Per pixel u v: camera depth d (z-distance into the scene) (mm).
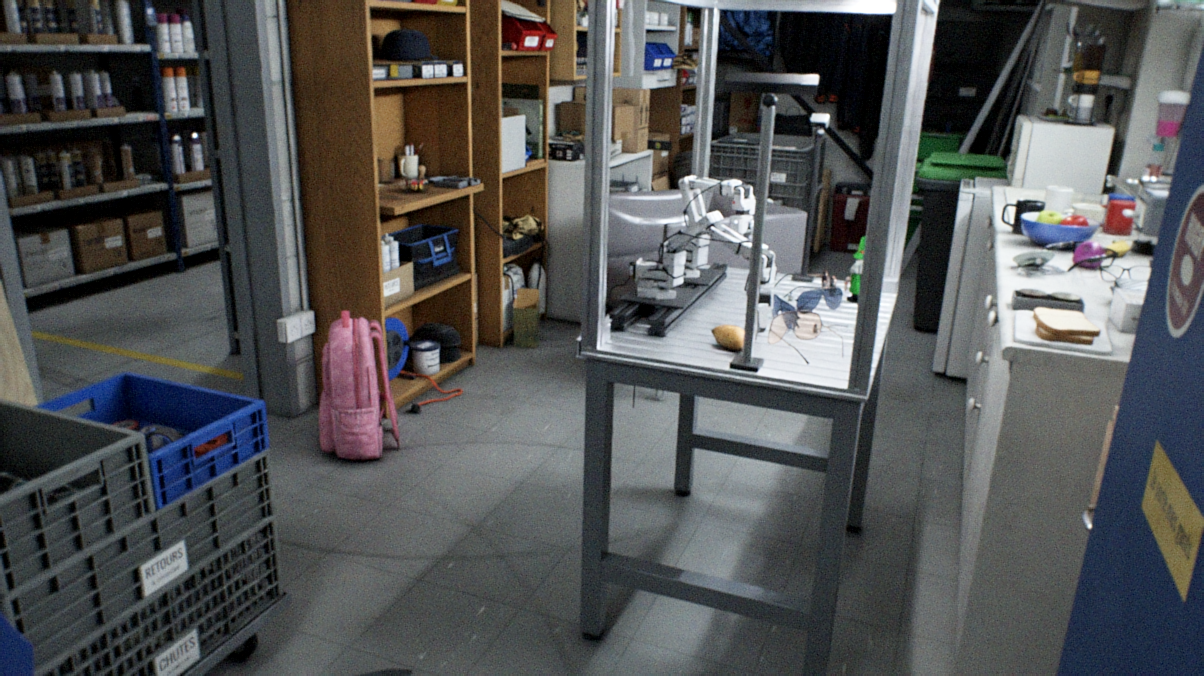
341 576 2379
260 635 2139
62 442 1689
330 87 3017
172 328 4258
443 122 3620
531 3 4097
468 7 3449
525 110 4204
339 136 3060
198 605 1805
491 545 2545
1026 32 5074
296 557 2457
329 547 2510
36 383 2348
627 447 3179
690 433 2773
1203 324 435
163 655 1736
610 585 2378
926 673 2083
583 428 3321
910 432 3378
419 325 3955
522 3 4113
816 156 2407
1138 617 469
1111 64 3885
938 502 2866
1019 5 6154
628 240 3951
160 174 5172
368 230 3128
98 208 5083
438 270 3589
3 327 2151
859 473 2612
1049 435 1670
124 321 4334
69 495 1649
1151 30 3300
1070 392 1635
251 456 1886
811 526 2700
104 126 5043
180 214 5205
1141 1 3392
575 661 2085
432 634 2162
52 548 1488
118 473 1590
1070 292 2025
